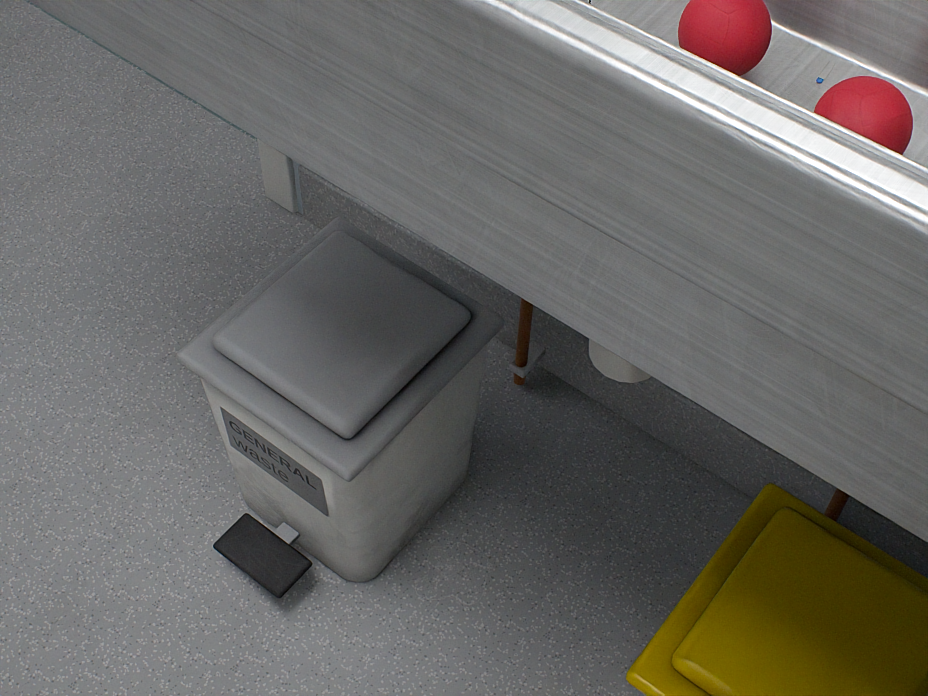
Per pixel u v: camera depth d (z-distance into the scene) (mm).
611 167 569
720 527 1423
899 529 1313
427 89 619
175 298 1611
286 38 668
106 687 1291
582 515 1429
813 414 651
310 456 1168
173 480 1445
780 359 638
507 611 1354
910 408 599
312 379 1168
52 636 1324
